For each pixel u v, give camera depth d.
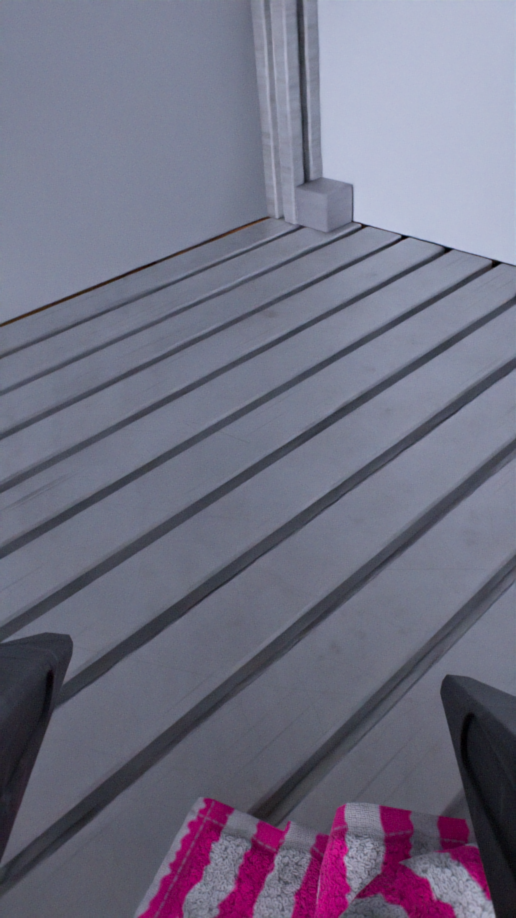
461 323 0.496
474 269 0.565
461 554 0.325
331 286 0.559
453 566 0.319
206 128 0.605
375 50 0.565
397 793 0.241
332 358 0.480
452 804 0.237
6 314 0.549
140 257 0.613
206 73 0.583
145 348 0.501
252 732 0.262
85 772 0.255
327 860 0.203
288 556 0.332
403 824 0.210
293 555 0.332
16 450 0.415
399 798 0.239
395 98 0.572
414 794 0.240
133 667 0.289
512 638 0.287
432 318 0.505
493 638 0.287
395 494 0.360
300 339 0.495
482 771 0.082
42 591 0.325
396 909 0.175
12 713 0.068
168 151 0.589
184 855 0.226
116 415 0.436
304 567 0.325
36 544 0.350
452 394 0.428
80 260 0.574
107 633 0.303
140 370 0.489
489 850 0.076
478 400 0.421
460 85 0.527
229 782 0.248
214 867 0.223
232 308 0.541
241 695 0.275
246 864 0.223
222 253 0.629
